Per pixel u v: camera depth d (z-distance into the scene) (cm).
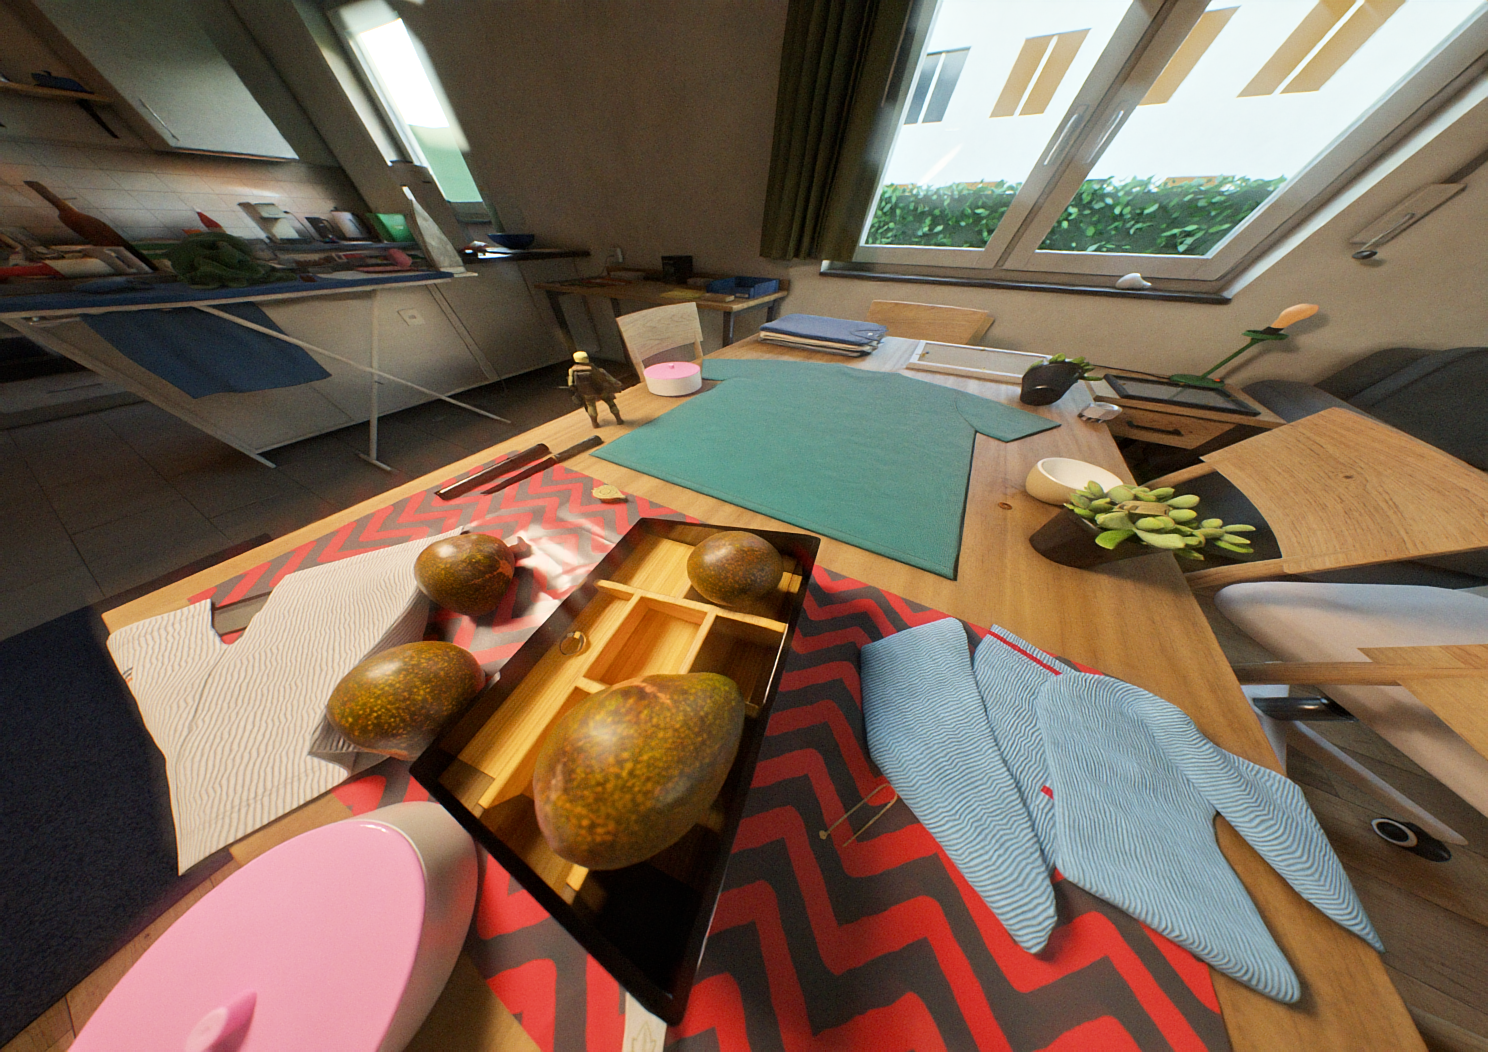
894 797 20.7
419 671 20.2
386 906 14.5
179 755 21.5
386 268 129.1
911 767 21.0
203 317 108.5
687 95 135.5
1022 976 15.8
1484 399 90.9
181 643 27.0
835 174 126.7
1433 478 41.5
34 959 52.1
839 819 19.9
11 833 62.7
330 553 35.2
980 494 44.4
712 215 164.4
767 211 142.6
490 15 144.6
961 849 18.1
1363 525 43.0
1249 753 22.7
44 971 51.3
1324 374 115.8
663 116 144.0
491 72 160.8
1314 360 114.5
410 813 18.2
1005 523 40.1
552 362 247.2
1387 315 101.8
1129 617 30.6
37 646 89.8
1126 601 31.9
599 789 11.1
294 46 196.6
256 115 201.1
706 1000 15.2
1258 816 19.2
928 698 24.8
